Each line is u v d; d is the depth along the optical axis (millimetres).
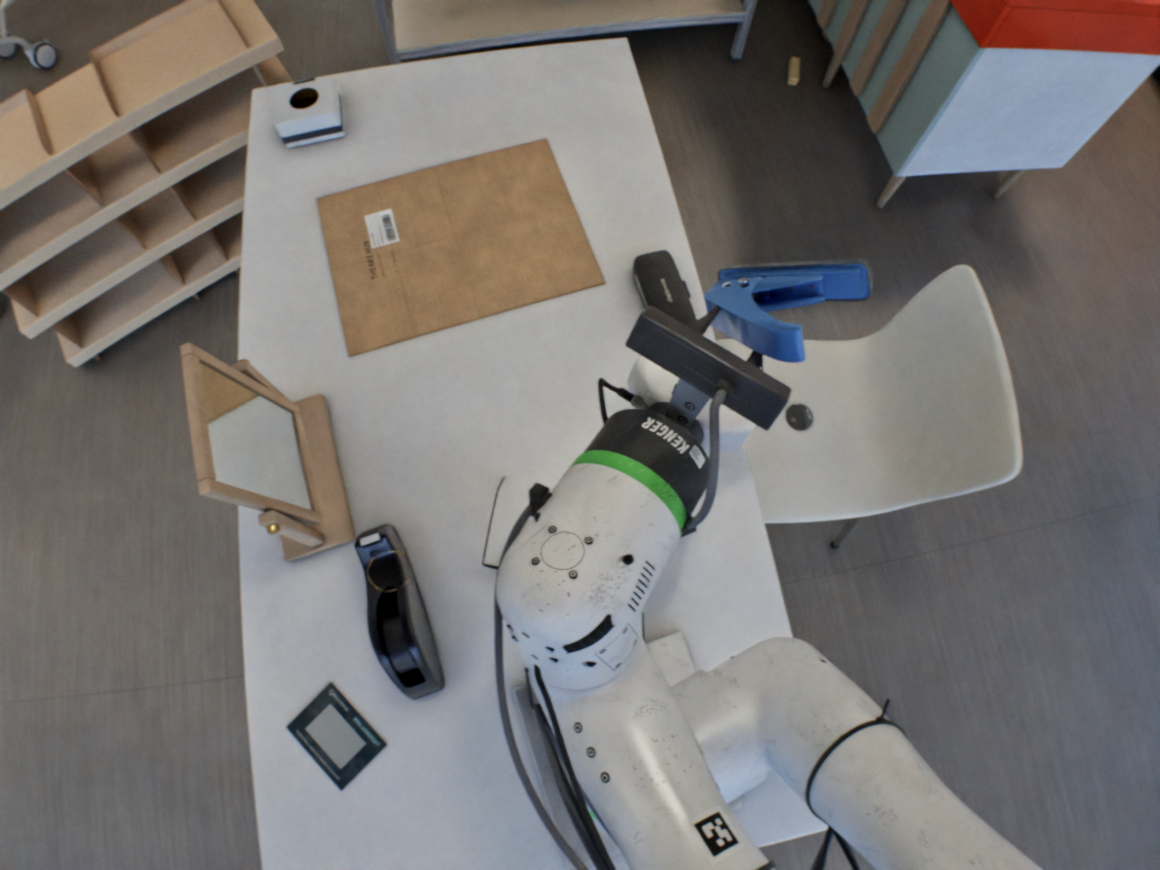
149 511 1684
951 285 1121
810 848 1463
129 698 1523
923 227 2059
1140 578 1693
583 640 410
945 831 454
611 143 1188
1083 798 1497
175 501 1696
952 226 2066
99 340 1754
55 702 1508
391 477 970
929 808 477
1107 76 1484
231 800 1458
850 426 1335
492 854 807
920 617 1650
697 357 459
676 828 422
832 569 1688
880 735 552
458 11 2019
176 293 1809
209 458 673
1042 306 1978
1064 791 1504
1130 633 1641
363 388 1015
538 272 1087
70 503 1682
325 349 1035
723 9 2056
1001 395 1027
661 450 476
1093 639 1635
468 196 1135
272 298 1064
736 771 618
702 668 893
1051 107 1592
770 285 644
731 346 1384
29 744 1468
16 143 1261
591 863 807
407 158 1166
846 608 1655
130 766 1469
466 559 934
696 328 602
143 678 1542
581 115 1209
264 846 797
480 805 827
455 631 901
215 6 1401
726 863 404
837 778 538
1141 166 2218
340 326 1050
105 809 1430
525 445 992
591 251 1103
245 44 1342
